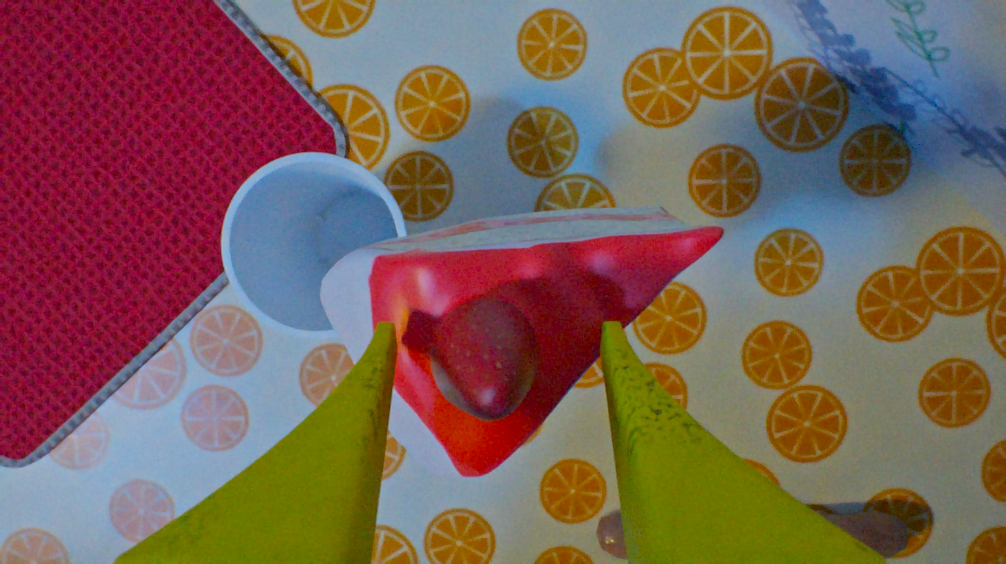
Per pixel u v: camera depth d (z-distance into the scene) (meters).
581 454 0.389
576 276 0.176
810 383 0.384
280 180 0.302
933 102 0.321
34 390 0.388
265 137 0.373
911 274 0.378
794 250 0.377
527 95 0.372
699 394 0.385
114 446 0.393
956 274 0.377
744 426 0.386
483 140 0.375
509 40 0.370
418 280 0.173
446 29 0.370
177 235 0.379
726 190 0.375
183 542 0.117
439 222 0.379
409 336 0.179
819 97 0.370
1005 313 0.379
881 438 0.386
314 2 0.370
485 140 0.375
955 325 0.380
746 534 0.118
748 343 0.382
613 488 0.391
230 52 0.370
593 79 0.371
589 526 0.393
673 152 0.374
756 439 0.387
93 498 0.396
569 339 0.176
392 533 0.395
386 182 0.378
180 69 0.371
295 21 0.371
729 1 0.366
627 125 0.373
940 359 0.381
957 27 0.267
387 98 0.374
